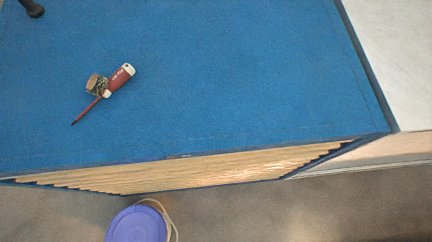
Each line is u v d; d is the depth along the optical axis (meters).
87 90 0.526
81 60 0.610
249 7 0.668
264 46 0.610
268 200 1.388
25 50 0.628
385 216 1.336
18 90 0.578
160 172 0.763
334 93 0.549
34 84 0.584
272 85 0.563
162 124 0.530
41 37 0.645
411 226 1.314
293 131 0.515
